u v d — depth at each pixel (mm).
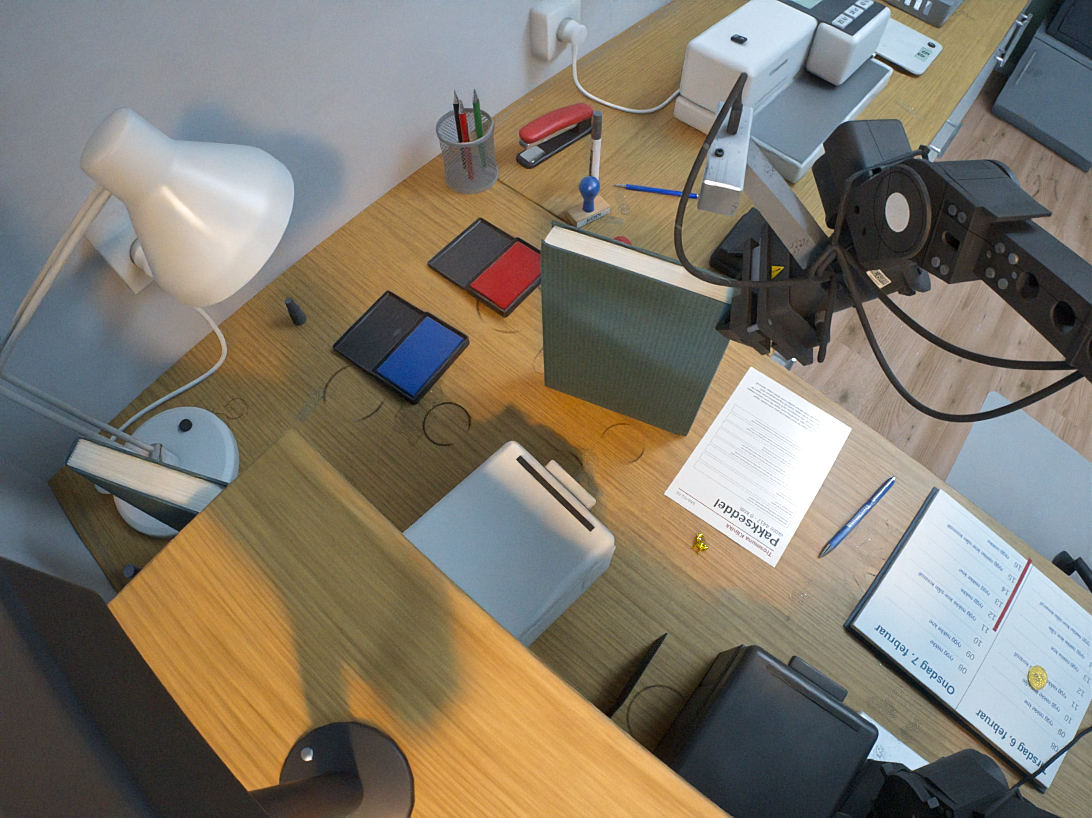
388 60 766
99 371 686
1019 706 582
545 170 945
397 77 797
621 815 275
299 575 326
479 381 773
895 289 427
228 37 574
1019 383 1644
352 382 770
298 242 843
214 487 435
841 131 408
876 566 672
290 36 633
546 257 552
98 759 120
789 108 965
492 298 814
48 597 154
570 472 720
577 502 572
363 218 896
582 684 614
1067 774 555
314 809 211
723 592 659
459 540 551
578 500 585
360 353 786
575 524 560
